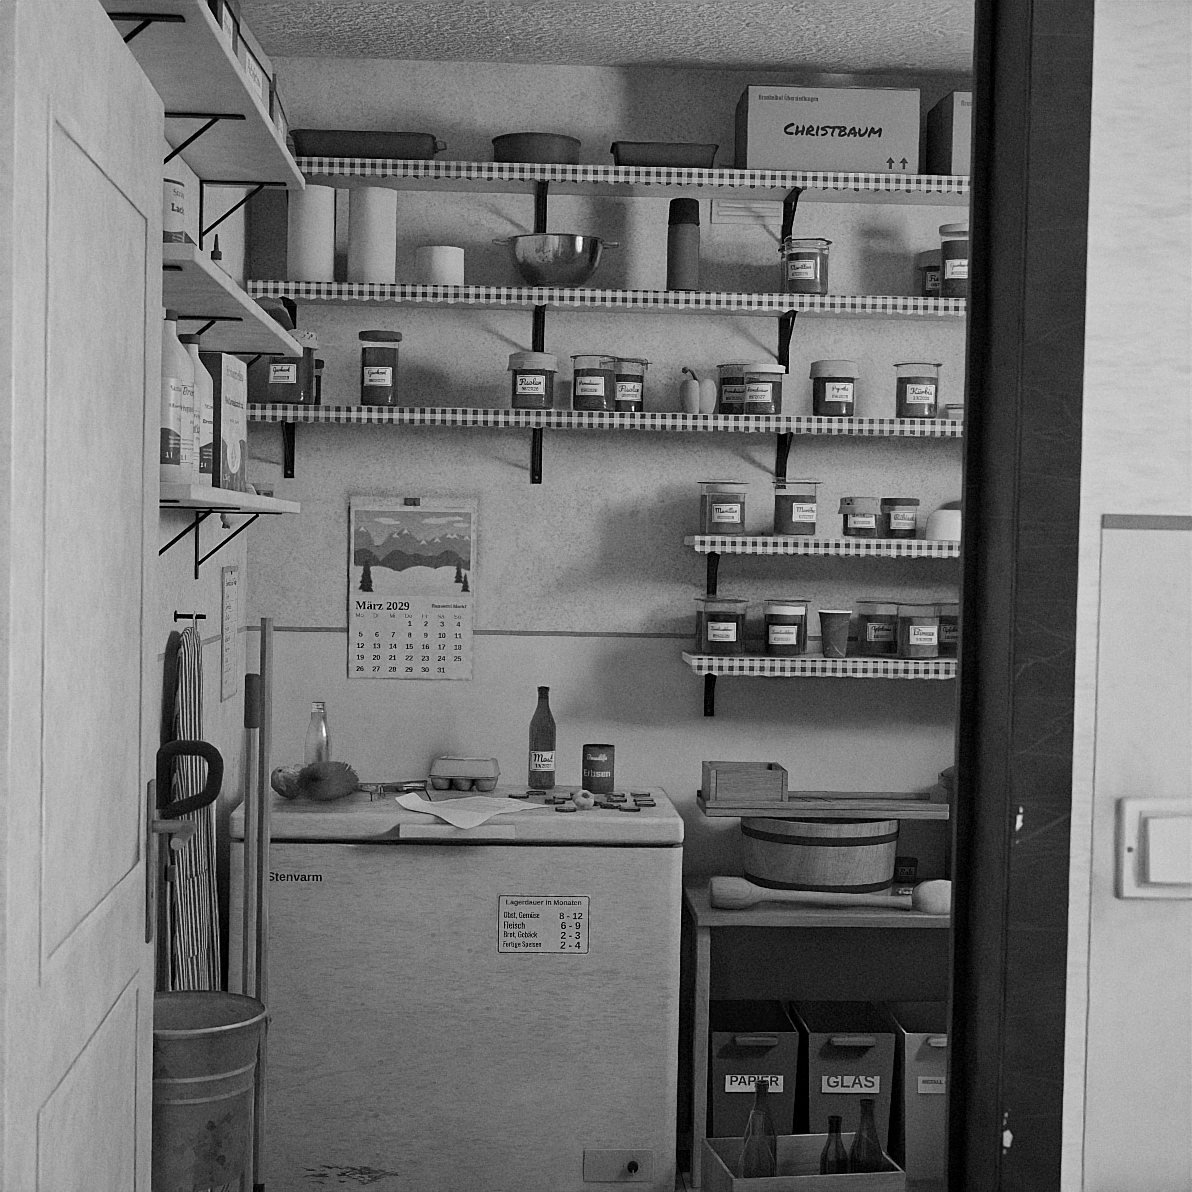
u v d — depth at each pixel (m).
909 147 4.295
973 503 1.559
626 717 4.559
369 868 3.926
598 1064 3.962
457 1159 3.956
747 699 4.571
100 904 2.065
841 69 4.488
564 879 3.946
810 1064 4.187
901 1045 4.235
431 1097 3.949
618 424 4.273
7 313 1.616
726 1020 4.469
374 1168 3.948
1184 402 1.457
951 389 4.569
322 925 3.926
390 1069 3.943
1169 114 1.449
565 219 4.512
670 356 4.535
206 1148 2.639
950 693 4.593
